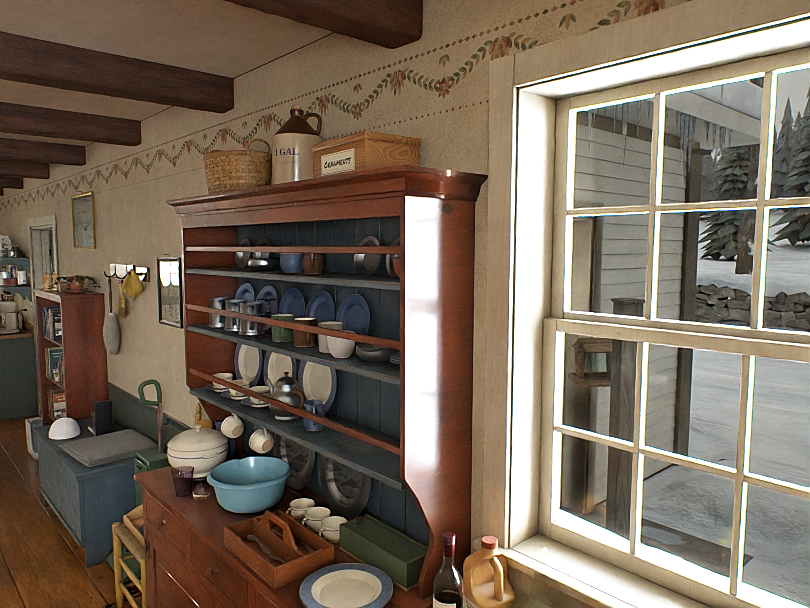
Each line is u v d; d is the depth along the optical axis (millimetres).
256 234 2653
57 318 4739
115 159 4111
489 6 1632
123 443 3729
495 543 1582
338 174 1776
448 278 1658
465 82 1714
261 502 2199
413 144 1757
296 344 2097
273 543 1936
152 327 3764
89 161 4578
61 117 3403
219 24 2086
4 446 5553
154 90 2526
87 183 4652
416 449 1623
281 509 2262
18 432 5970
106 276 4160
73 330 4375
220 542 2009
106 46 2317
